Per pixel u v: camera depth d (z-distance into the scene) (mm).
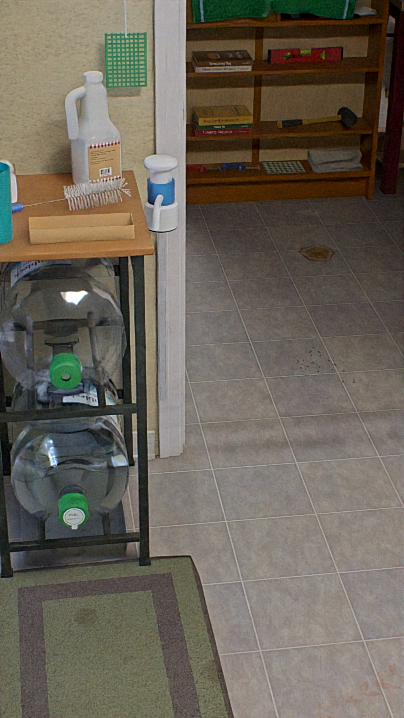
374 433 3218
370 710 2325
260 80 4621
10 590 2623
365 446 3161
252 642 2492
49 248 2291
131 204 2499
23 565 2708
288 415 3296
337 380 3471
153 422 3062
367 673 2415
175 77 2605
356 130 4603
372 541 2799
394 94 4603
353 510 2907
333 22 4370
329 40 4582
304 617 2562
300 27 4539
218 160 4760
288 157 4798
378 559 2740
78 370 2331
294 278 4092
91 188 2450
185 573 2680
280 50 4498
